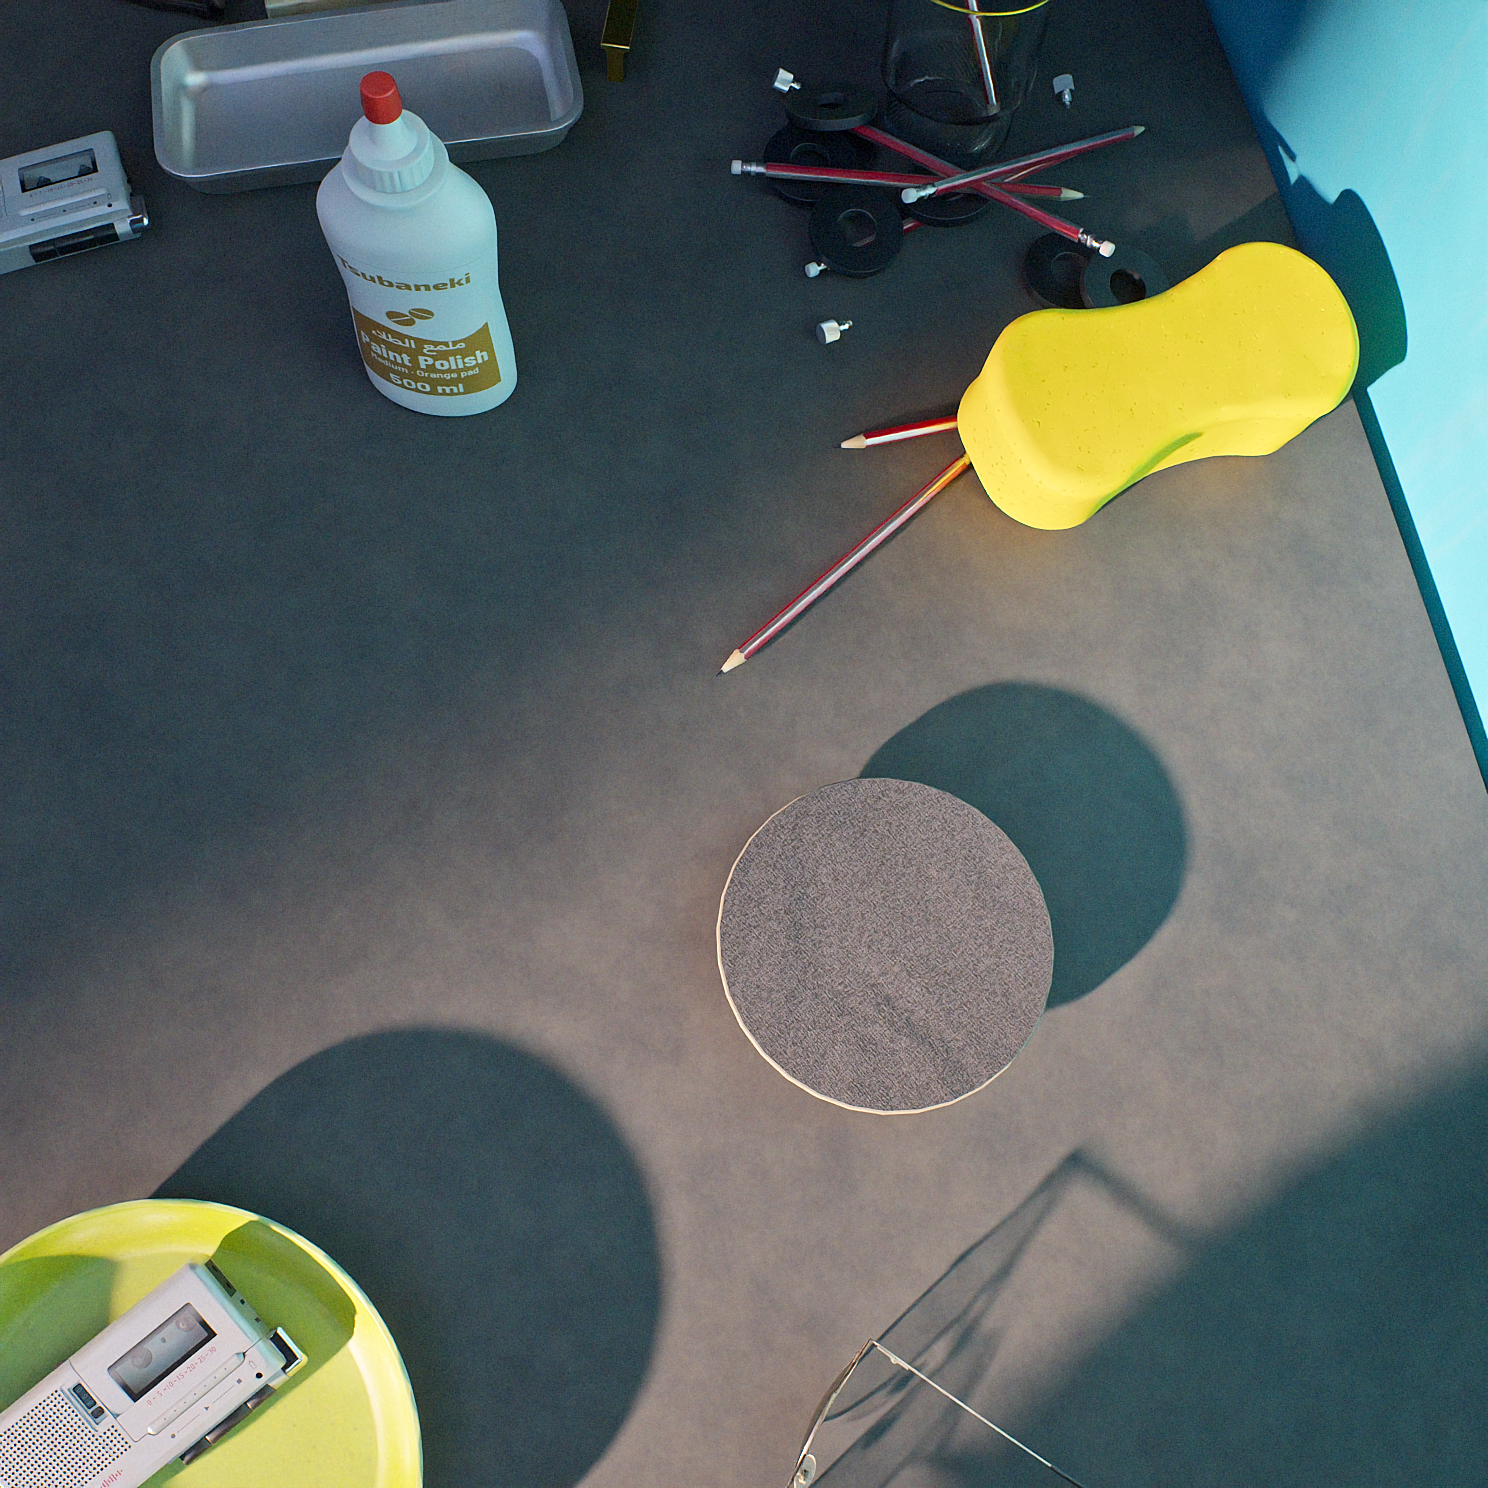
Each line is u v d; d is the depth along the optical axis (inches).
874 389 28.72
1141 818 26.22
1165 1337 23.41
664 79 30.81
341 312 28.45
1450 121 25.42
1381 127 27.61
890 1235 23.63
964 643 27.10
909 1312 23.28
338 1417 22.02
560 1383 22.60
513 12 30.20
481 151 29.27
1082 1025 24.94
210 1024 23.97
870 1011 23.82
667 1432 22.47
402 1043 24.08
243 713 25.71
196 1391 21.01
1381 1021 25.32
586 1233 23.33
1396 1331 23.64
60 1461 20.48
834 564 27.20
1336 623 27.75
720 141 30.38
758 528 27.58
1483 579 26.81
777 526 27.62
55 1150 23.17
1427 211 26.66
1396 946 25.77
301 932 24.55
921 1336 23.17
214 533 26.78
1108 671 27.11
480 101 30.11
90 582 26.31
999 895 24.60
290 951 24.44
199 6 30.11
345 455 27.47
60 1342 22.03
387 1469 21.71
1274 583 27.93
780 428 28.30
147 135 29.52
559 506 27.44
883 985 23.97
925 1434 22.71
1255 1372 23.31
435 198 22.56
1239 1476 22.77
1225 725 26.92
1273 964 25.52
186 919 24.49
